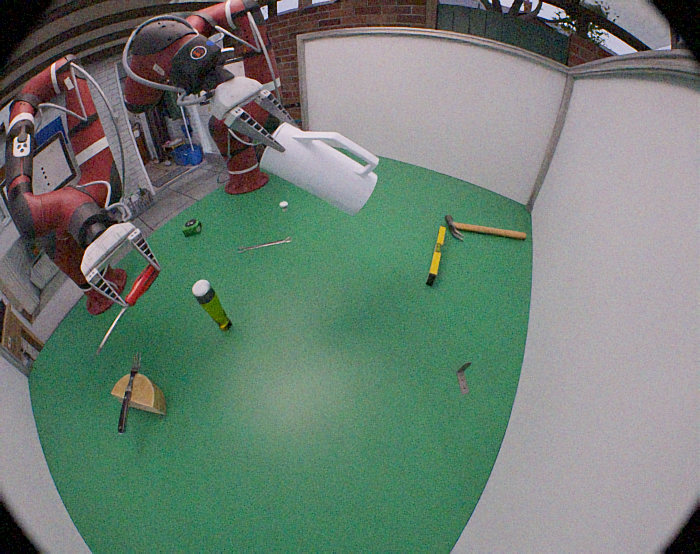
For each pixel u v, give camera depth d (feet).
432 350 1.691
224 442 1.236
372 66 2.894
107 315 1.789
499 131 2.673
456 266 2.240
